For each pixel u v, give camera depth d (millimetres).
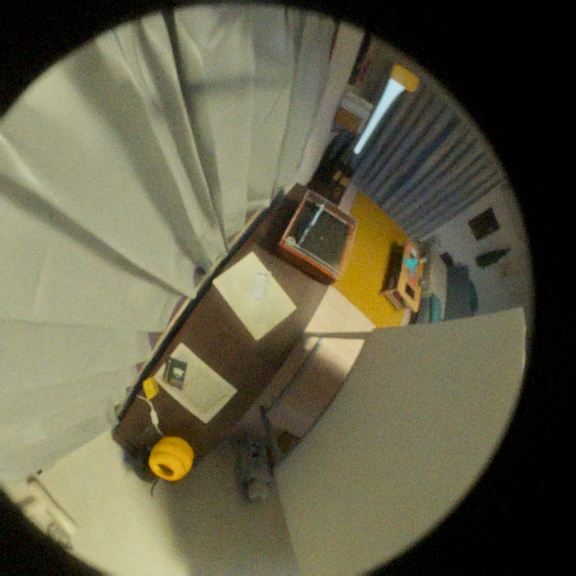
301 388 1438
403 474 124
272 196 716
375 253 1642
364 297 1552
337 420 536
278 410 1406
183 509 389
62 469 185
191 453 514
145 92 72
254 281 688
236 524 385
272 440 848
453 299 1014
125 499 279
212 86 131
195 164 228
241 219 620
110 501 220
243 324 662
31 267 108
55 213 113
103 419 480
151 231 322
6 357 78
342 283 1580
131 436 574
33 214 84
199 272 683
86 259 212
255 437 1359
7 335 88
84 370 262
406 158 821
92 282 241
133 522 182
